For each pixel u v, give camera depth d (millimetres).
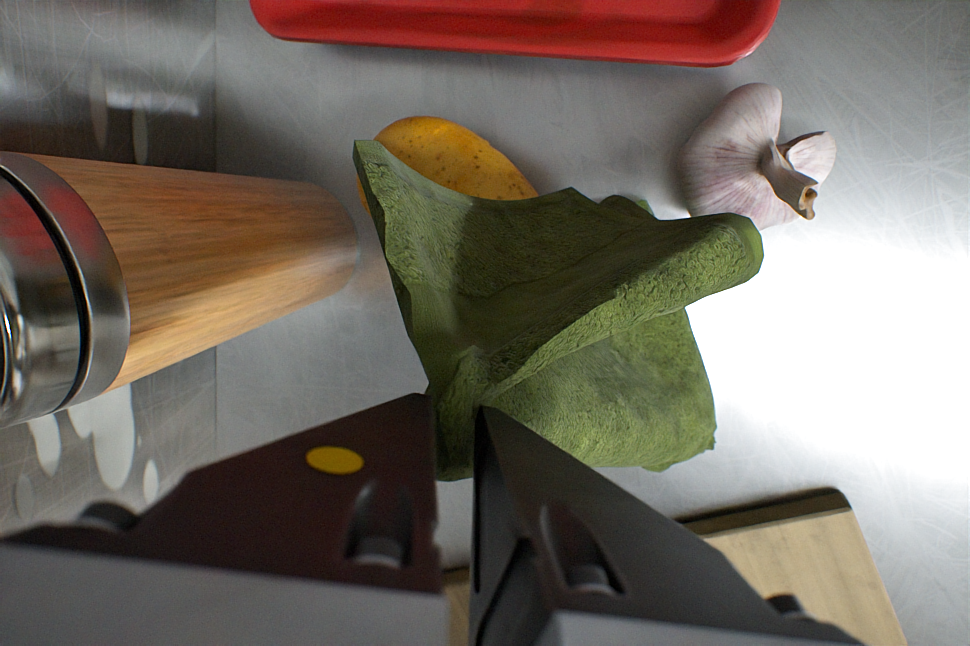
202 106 294
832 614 251
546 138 250
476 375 109
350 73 272
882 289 224
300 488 65
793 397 246
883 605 243
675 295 132
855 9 203
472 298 139
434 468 79
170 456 337
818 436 247
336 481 69
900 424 235
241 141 303
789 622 62
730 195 199
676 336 245
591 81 238
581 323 119
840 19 205
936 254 215
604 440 176
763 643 55
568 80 241
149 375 306
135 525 54
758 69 217
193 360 335
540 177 256
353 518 63
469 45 227
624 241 166
